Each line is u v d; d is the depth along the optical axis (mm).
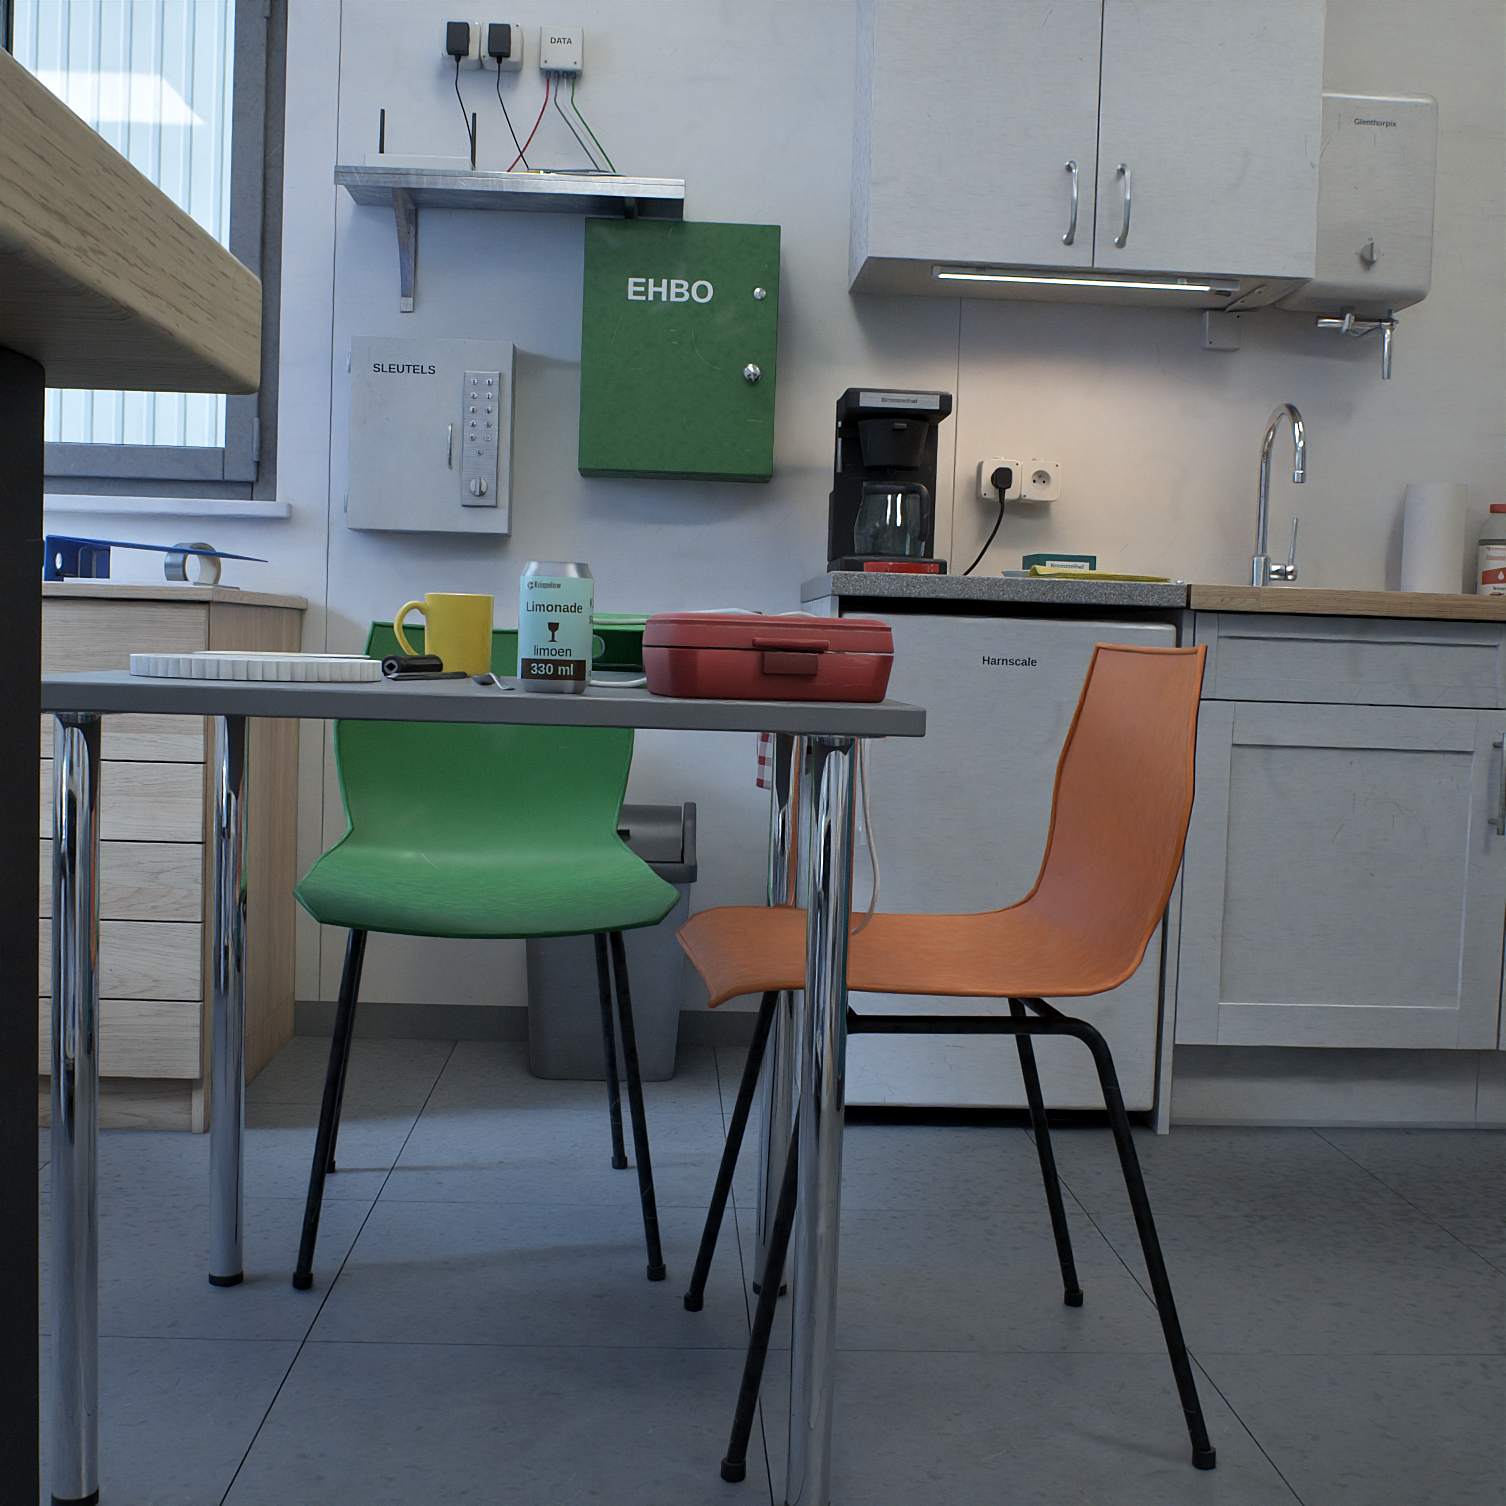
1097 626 2861
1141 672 1950
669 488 3403
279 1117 2854
